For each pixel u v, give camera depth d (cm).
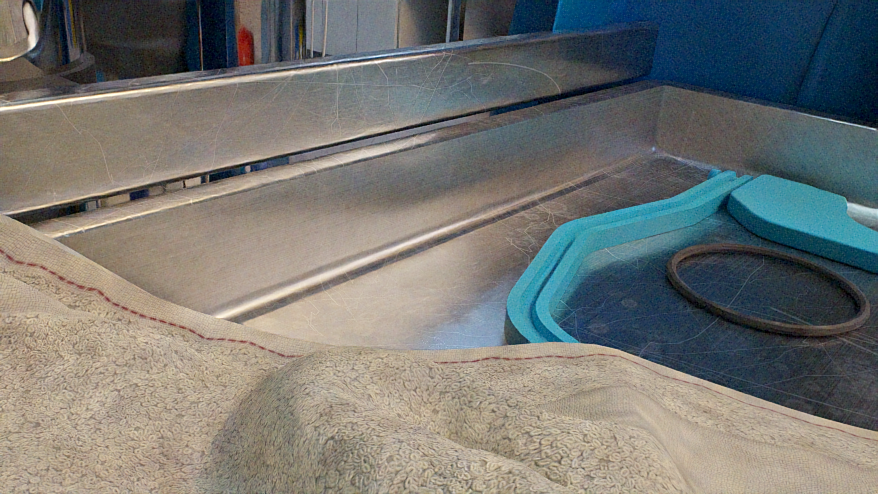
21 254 17.6
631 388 18.4
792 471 17.0
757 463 17.1
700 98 41.4
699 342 24.5
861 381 23.1
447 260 28.8
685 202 34.8
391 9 338.7
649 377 20.0
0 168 18.7
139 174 21.5
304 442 13.7
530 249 30.3
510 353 21.2
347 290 26.0
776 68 41.8
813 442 18.6
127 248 20.4
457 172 30.4
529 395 19.3
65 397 17.3
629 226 31.3
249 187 22.9
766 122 39.5
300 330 23.4
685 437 17.5
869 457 18.3
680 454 16.7
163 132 21.7
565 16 39.0
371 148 27.3
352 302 25.2
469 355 21.3
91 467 15.6
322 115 26.0
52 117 19.2
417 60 28.7
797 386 22.6
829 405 21.8
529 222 32.9
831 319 26.7
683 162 42.6
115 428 16.8
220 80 22.6
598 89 45.0
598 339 24.2
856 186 37.5
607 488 13.1
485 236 31.1
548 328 22.9
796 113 38.4
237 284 23.7
